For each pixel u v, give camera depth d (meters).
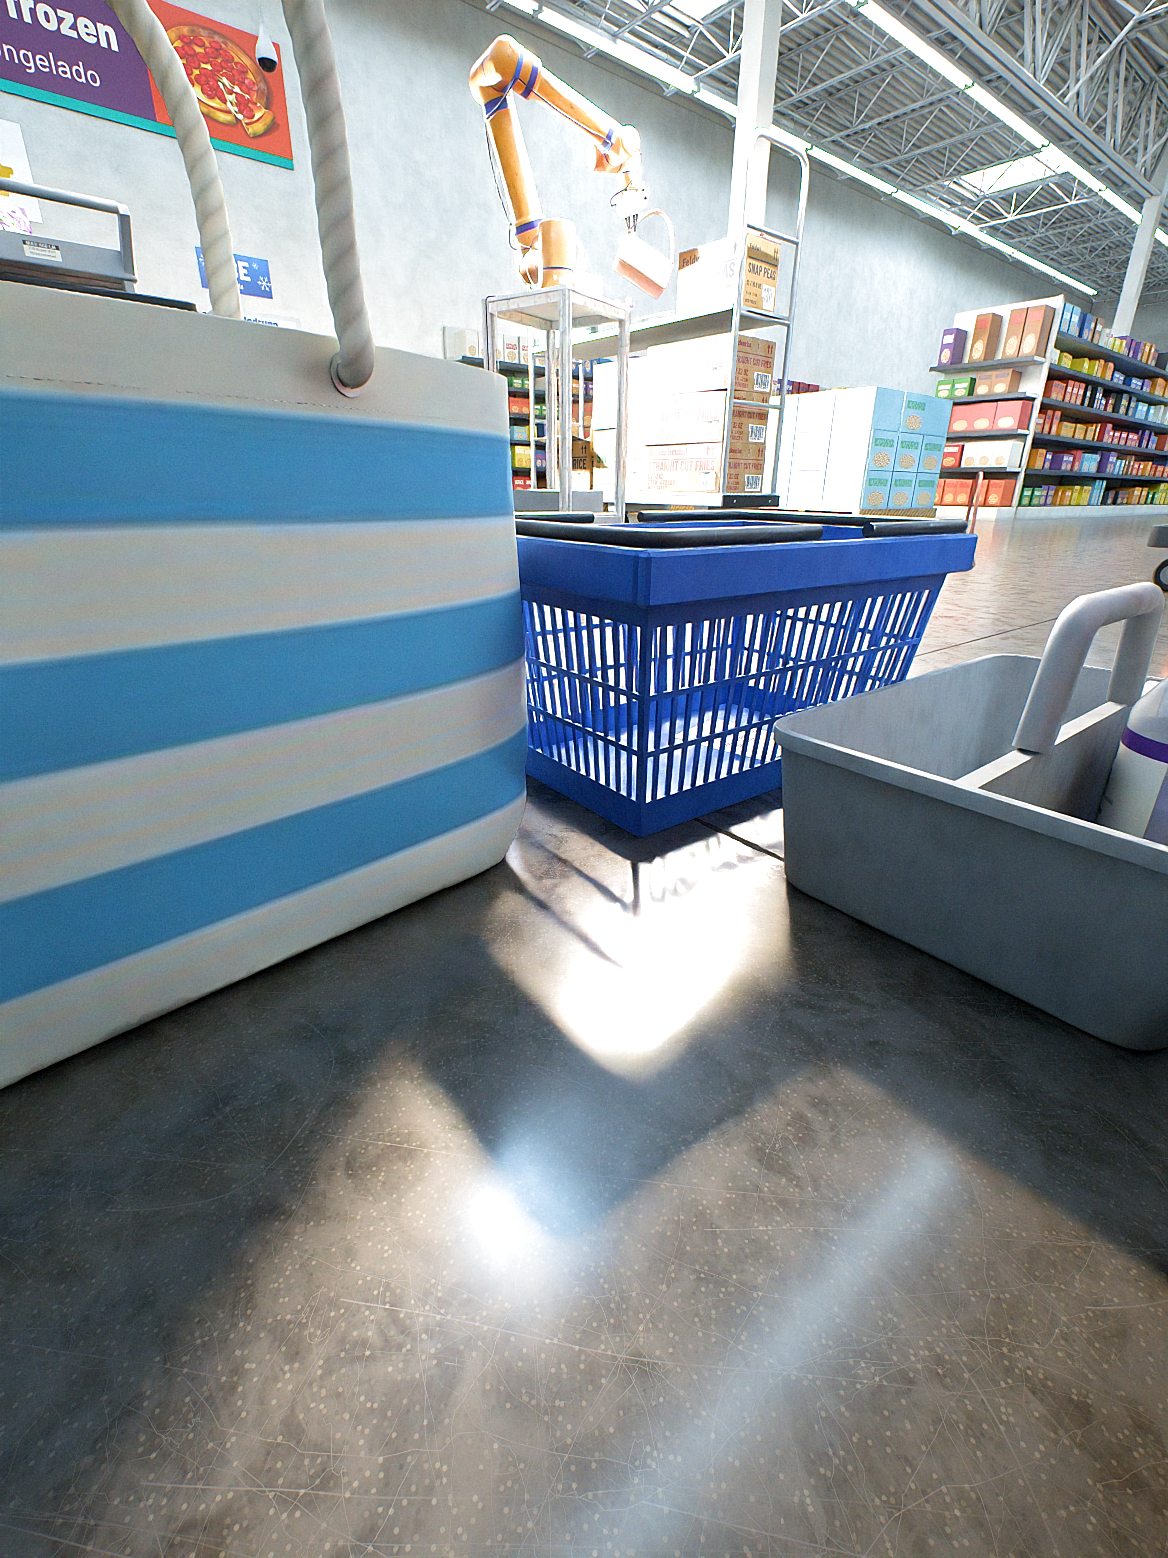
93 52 6.174
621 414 3.262
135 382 0.293
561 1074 0.344
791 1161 0.301
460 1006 0.388
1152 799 0.463
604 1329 0.240
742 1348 0.235
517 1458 0.208
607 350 3.842
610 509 3.757
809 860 0.481
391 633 0.409
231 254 0.406
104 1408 0.218
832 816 0.454
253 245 7.322
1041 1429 0.216
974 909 0.398
